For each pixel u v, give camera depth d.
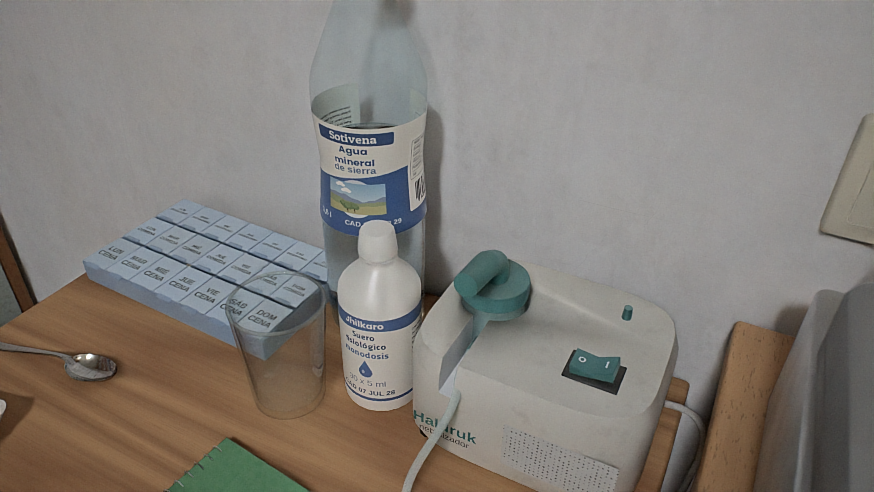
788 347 0.472
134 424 0.509
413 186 0.515
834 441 0.246
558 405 0.411
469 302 0.472
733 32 0.418
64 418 0.512
